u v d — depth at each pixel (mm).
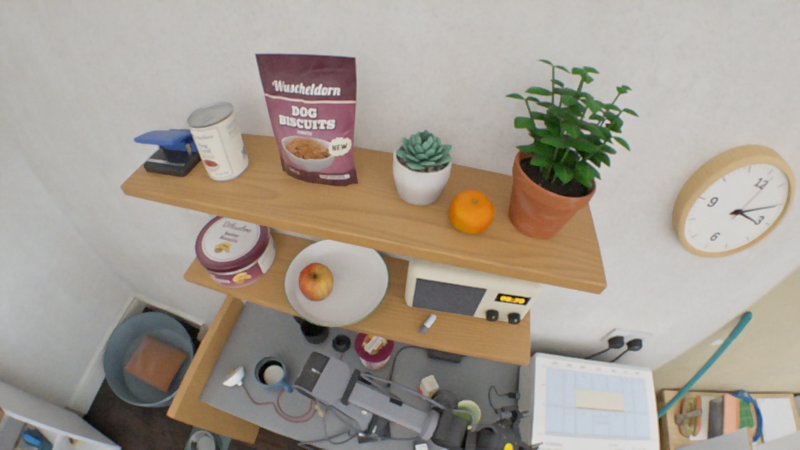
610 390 786
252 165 518
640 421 719
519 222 439
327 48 431
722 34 261
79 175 848
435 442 513
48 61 486
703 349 822
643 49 322
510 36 367
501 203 487
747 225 427
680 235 487
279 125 421
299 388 539
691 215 457
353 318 649
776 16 204
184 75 498
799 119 277
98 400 1383
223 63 471
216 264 645
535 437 711
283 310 689
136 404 1289
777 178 340
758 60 258
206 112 435
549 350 999
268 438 1440
